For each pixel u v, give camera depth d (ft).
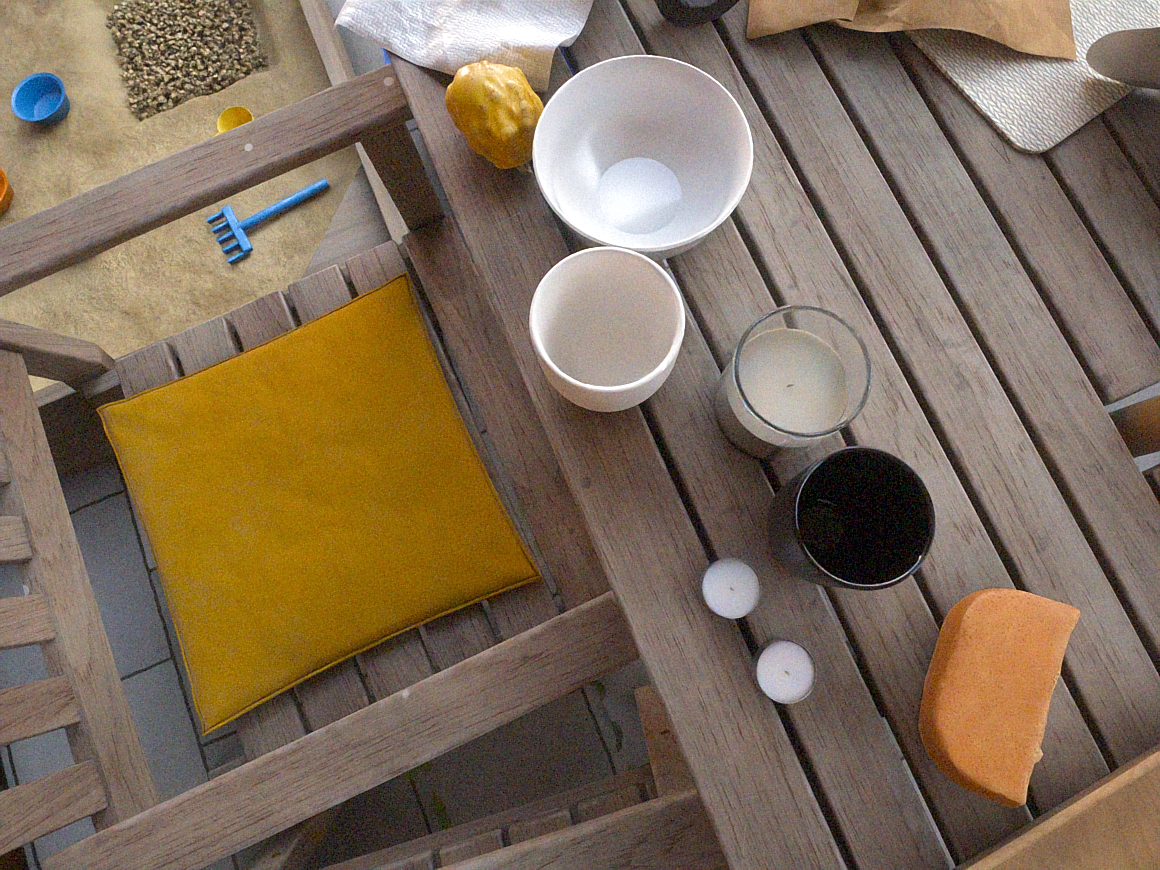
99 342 3.779
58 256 2.103
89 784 2.020
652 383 1.399
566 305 1.589
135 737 2.207
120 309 3.824
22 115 3.951
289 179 3.968
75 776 1.994
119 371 2.779
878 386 1.681
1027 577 1.586
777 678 1.503
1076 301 1.719
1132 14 1.870
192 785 3.770
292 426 2.579
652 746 2.476
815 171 1.799
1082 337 1.700
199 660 2.477
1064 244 1.750
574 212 1.713
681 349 1.706
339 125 2.176
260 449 2.571
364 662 2.542
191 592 2.499
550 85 1.860
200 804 1.781
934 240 1.756
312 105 2.192
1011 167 1.795
